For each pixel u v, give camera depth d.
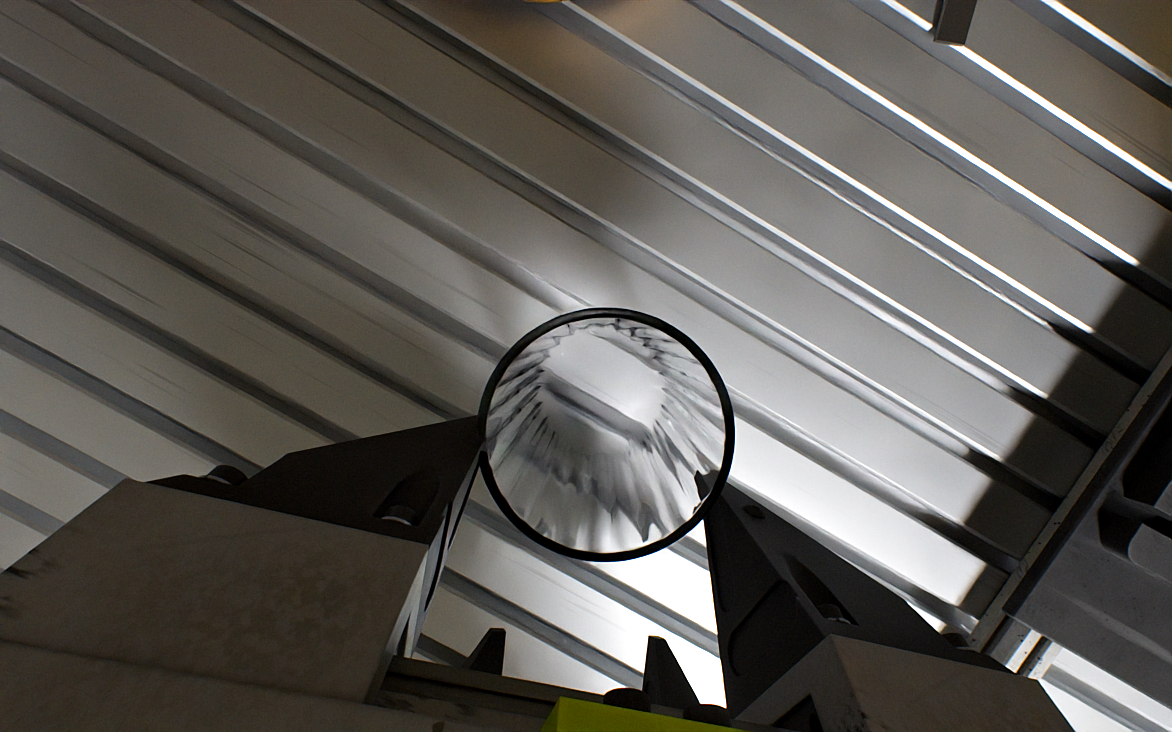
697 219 0.203
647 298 0.206
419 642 0.225
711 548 0.121
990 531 0.217
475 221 0.202
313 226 0.202
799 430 0.213
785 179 0.201
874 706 0.065
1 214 0.200
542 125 0.198
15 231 0.201
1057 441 0.213
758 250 0.204
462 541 0.216
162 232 0.202
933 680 0.072
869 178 0.201
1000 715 0.070
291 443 0.211
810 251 0.205
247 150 0.199
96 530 0.054
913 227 0.208
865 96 0.201
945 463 0.214
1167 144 0.201
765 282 0.205
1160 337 0.209
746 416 0.223
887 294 0.206
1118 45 0.197
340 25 0.194
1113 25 0.196
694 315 0.207
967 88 0.198
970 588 0.220
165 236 0.202
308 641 0.051
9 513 0.214
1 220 0.201
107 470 0.219
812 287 0.206
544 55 0.196
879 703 0.066
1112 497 0.188
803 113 0.199
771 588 0.091
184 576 0.053
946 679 0.073
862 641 0.074
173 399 0.209
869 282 0.206
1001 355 0.209
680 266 0.205
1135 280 0.215
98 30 0.205
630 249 0.215
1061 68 0.198
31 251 0.202
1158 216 0.204
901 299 0.207
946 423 0.212
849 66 0.197
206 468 0.212
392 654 0.060
